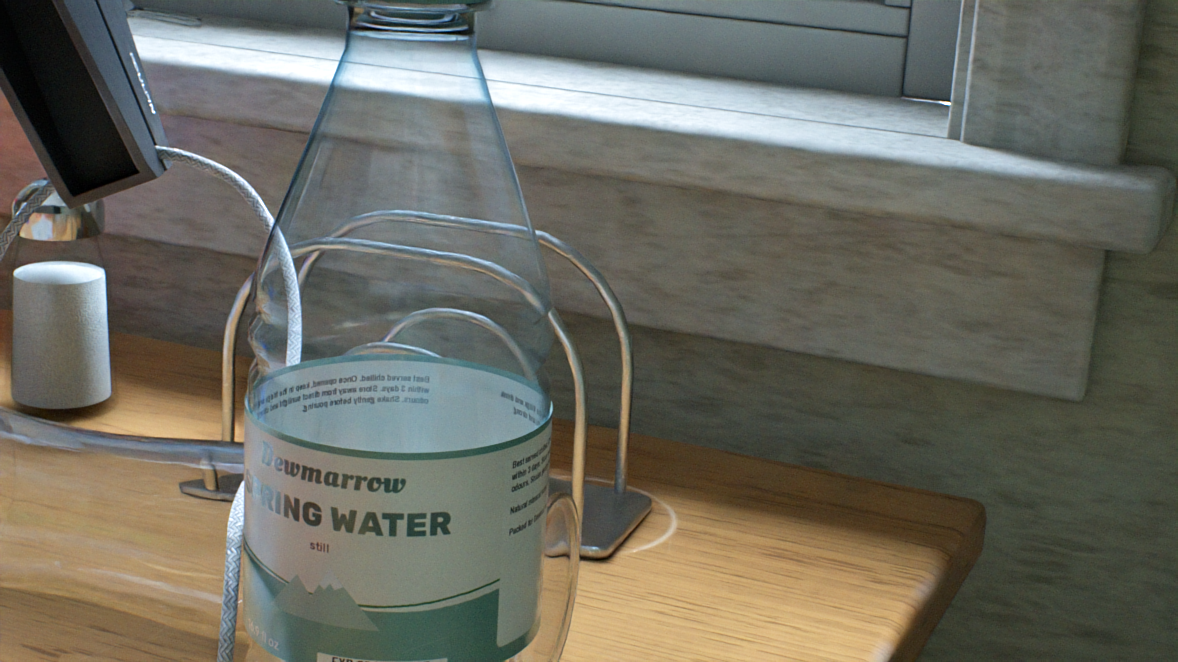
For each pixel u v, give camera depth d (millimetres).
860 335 715
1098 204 638
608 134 702
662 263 739
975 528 673
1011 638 734
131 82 511
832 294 715
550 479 673
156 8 909
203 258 841
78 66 503
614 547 623
